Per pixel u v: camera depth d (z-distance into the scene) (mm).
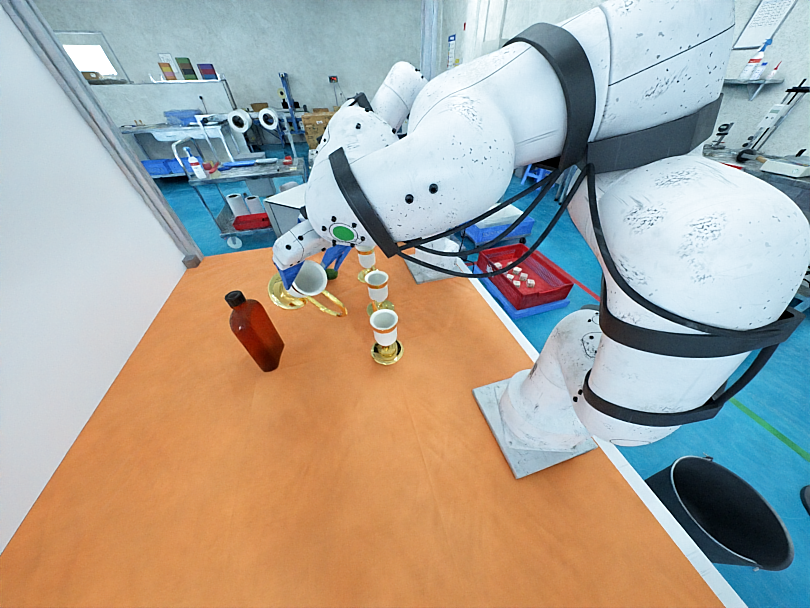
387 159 164
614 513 402
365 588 347
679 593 339
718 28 131
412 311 753
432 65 784
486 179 161
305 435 496
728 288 123
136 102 3968
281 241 291
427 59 772
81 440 496
